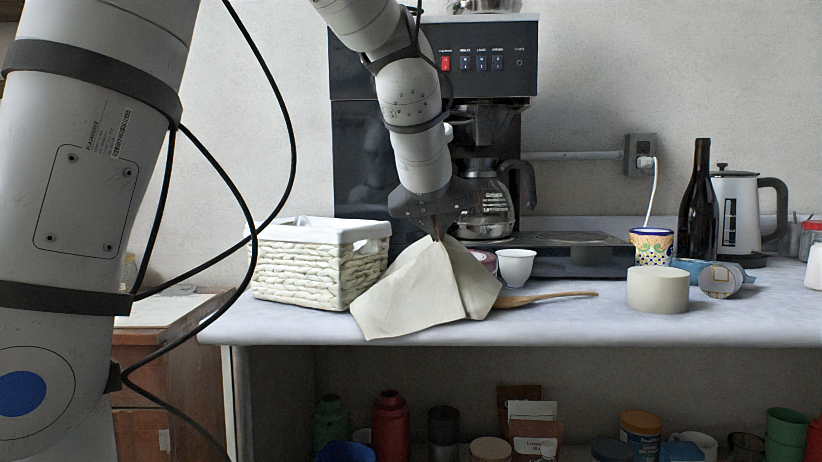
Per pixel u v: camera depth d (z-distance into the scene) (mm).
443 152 663
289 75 1415
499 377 1495
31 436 293
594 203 1419
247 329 817
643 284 848
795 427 1087
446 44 1049
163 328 1111
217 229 1480
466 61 1046
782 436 1102
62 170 291
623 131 1390
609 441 1275
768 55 1348
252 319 837
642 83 1372
